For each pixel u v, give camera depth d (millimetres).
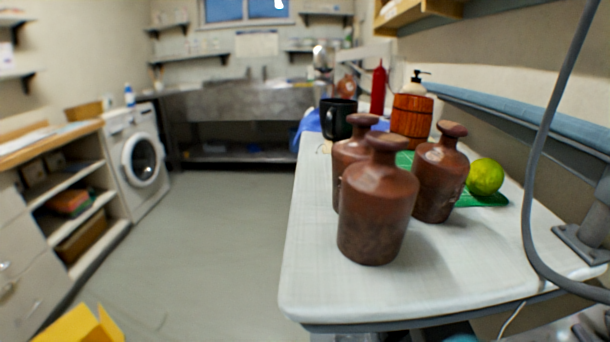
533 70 314
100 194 1275
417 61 831
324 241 226
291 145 2414
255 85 2405
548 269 149
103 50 1540
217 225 1631
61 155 1099
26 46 850
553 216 247
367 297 166
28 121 969
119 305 941
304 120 700
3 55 670
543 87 298
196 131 2688
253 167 2568
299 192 311
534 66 310
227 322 962
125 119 1389
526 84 337
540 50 289
